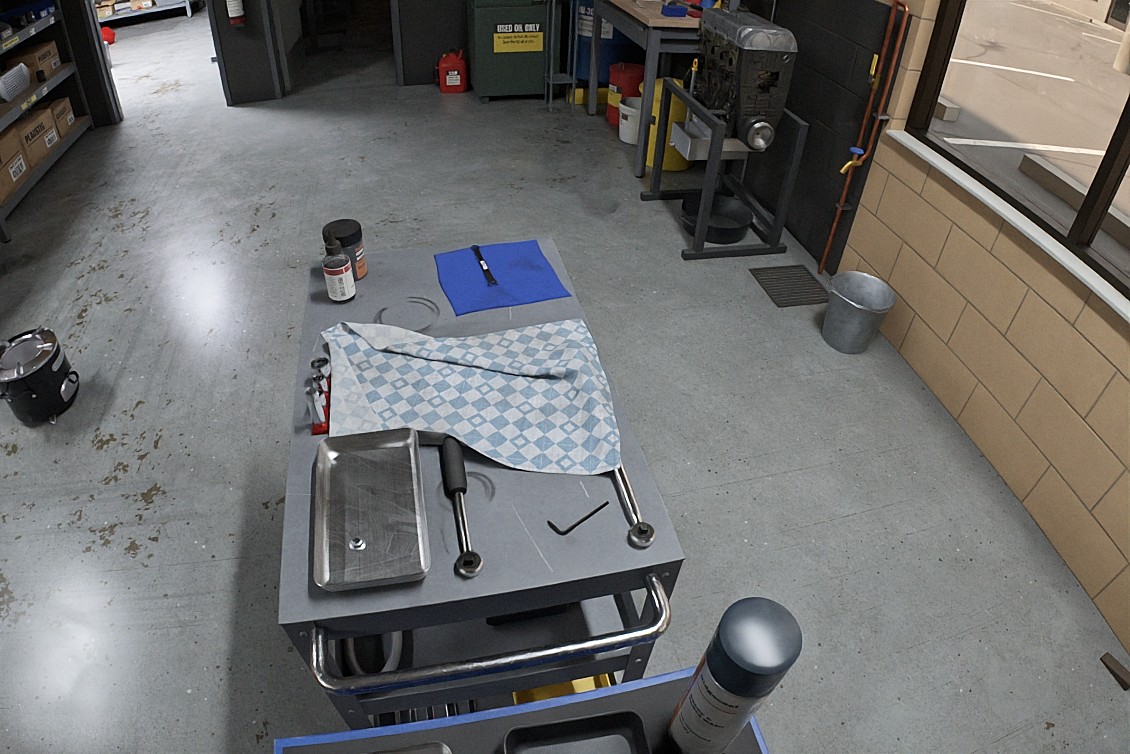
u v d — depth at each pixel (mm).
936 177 2151
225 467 1947
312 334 1103
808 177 2967
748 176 3536
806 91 2851
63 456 1928
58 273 2765
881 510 1914
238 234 3029
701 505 1921
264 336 2441
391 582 736
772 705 1460
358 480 857
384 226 3097
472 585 761
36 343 2033
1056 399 1758
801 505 1927
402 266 1271
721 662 462
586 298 2694
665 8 3016
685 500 1934
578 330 1133
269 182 3469
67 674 1384
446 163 3666
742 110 2566
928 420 2221
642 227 3166
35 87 3469
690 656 1560
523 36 4176
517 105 4457
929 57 2132
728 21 2486
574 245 3010
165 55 5884
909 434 2166
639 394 2274
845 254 2780
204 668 1456
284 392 2213
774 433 2153
